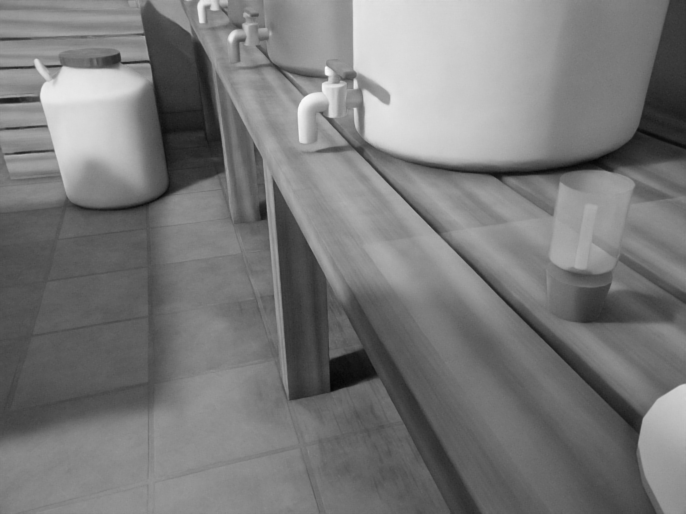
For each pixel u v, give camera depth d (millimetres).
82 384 1210
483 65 622
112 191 1907
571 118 646
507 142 652
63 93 1793
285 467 1007
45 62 2063
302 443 1050
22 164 2180
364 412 1110
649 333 419
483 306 451
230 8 1637
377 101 714
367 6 689
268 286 1507
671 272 487
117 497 973
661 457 307
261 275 1556
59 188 2116
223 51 1386
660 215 576
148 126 1911
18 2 2283
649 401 362
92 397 1175
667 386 373
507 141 651
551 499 304
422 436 363
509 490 309
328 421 1093
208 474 1001
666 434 314
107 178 1887
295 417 1105
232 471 1004
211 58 1437
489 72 624
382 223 581
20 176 2197
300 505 943
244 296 1469
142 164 1922
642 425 335
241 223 1834
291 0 1088
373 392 1156
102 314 1423
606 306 447
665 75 902
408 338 419
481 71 625
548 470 319
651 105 885
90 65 1811
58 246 1734
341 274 502
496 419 350
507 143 652
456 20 614
